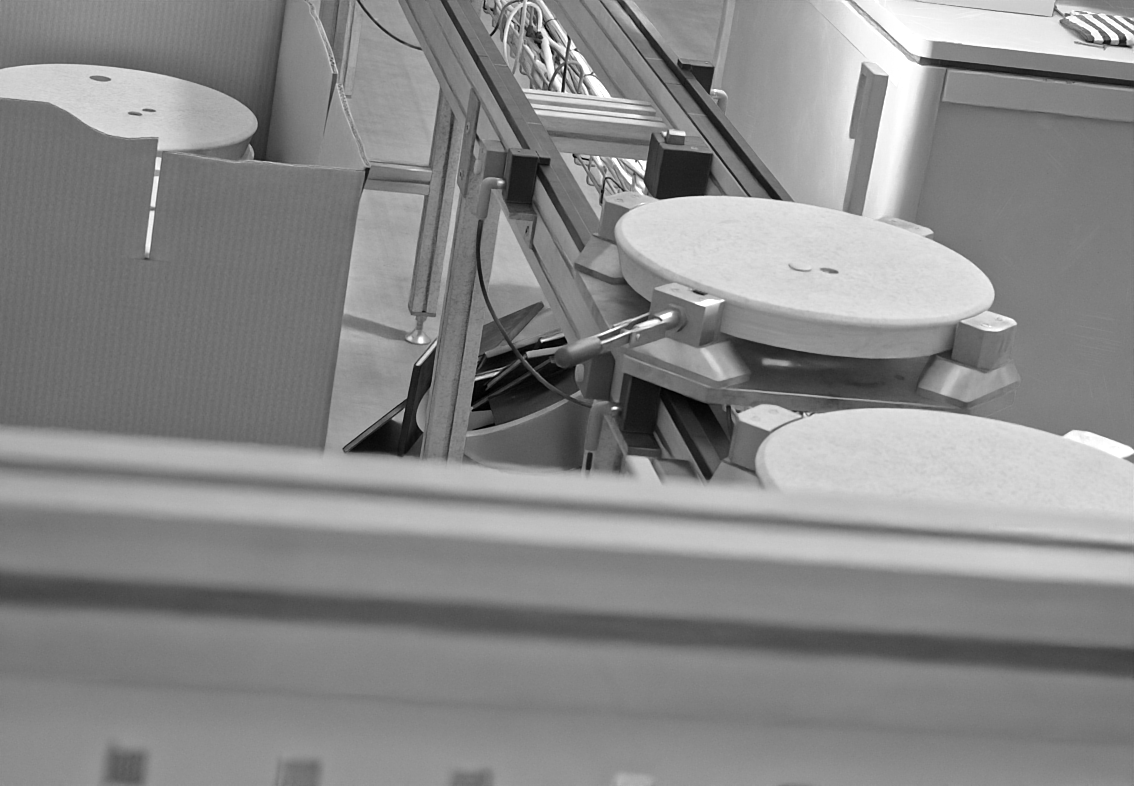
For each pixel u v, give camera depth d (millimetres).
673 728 670
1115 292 4342
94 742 646
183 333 2992
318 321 3012
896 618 663
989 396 2544
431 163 5195
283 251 2981
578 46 4107
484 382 4632
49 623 629
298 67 3496
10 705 640
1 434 652
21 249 2934
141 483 638
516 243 5955
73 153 2909
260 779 656
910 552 668
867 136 3273
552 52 4722
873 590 660
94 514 622
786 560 654
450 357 3613
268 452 666
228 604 646
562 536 646
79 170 2915
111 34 3664
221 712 649
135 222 2944
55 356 2977
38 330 2964
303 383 3031
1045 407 4384
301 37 3488
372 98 6855
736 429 2214
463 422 3644
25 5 3635
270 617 646
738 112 5091
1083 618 672
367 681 646
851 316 2482
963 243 4275
